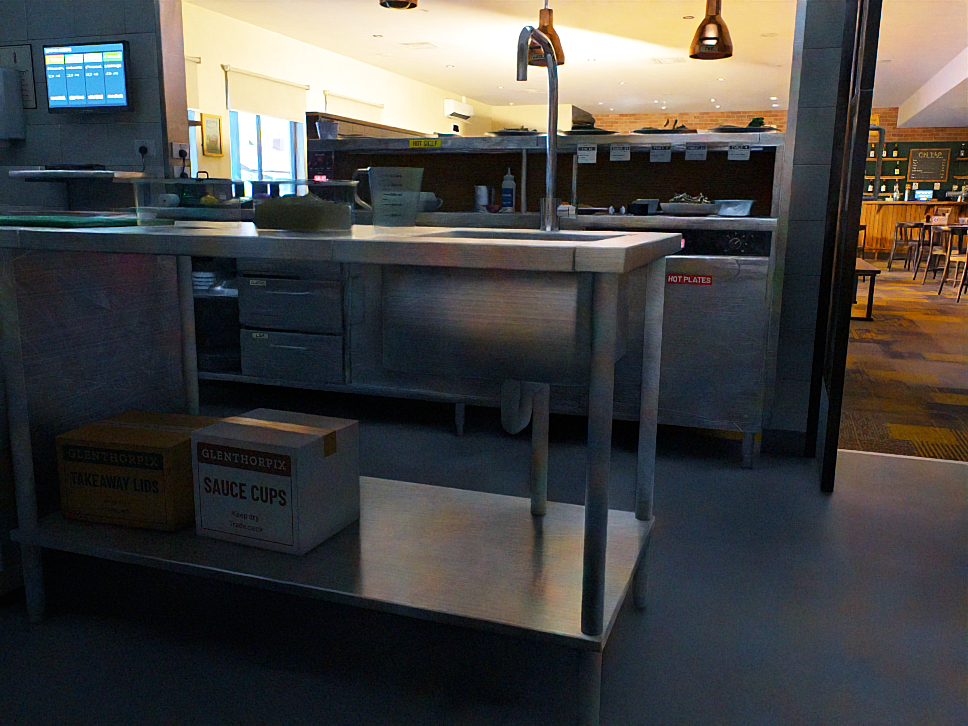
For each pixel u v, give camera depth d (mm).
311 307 3555
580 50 11256
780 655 1815
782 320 3190
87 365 2081
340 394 4198
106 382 2145
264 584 1652
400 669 1740
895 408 4062
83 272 2047
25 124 4248
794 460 3209
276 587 1643
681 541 2421
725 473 3041
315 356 3592
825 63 2985
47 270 1947
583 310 1446
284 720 1566
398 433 3507
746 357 2978
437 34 10309
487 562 1734
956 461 3219
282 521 1751
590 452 1388
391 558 1747
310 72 11146
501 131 3574
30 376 1925
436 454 3222
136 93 3990
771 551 2360
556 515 2000
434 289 1525
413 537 1858
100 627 1896
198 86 9085
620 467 3094
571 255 1272
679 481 2946
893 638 1895
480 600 1568
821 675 1741
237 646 1822
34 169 4281
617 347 1690
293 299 3578
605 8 8825
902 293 9515
